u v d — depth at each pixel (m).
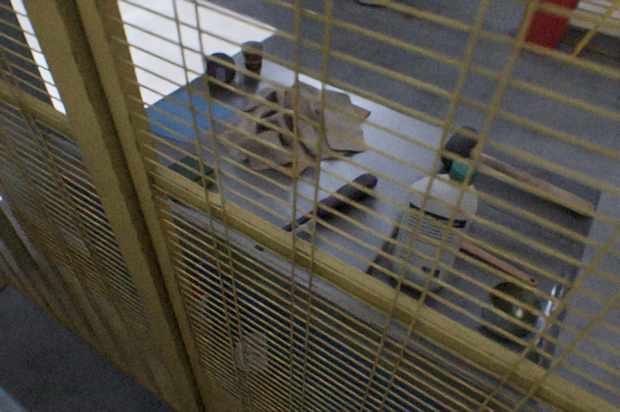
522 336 0.695
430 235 0.661
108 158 0.526
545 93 0.242
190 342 0.821
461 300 0.752
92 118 0.490
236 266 0.765
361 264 0.792
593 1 3.592
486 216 0.888
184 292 0.703
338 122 1.041
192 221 0.757
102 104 0.485
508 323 0.675
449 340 0.420
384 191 0.919
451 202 0.614
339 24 0.284
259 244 0.494
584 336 0.322
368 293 0.446
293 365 1.032
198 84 1.142
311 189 0.911
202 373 0.901
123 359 1.265
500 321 0.683
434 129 1.072
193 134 1.005
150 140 0.515
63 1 0.405
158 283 0.708
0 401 0.260
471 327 0.719
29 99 0.614
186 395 1.023
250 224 0.488
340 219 0.860
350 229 0.845
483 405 0.441
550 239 0.856
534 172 0.987
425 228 0.656
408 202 0.650
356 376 0.896
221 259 0.782
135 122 0.486
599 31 3.224
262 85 1.156
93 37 0.425
